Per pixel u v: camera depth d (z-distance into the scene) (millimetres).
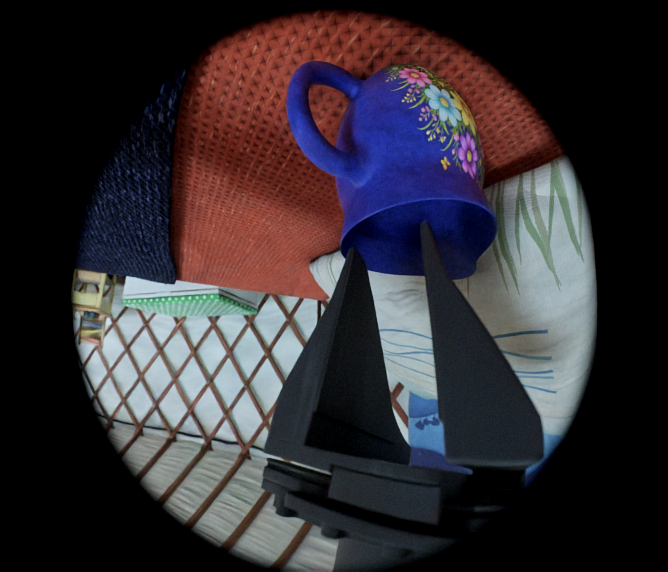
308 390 78
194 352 2080
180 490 1455
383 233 194
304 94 99
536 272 170
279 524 1185
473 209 147
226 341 2086
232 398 1953
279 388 1808
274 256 493
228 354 1993
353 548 63
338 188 149
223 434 1899
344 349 90
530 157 213
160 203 266
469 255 162
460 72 143
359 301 105
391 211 204
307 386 79
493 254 187
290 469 74
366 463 55
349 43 130
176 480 1496
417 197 100
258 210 328
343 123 139
